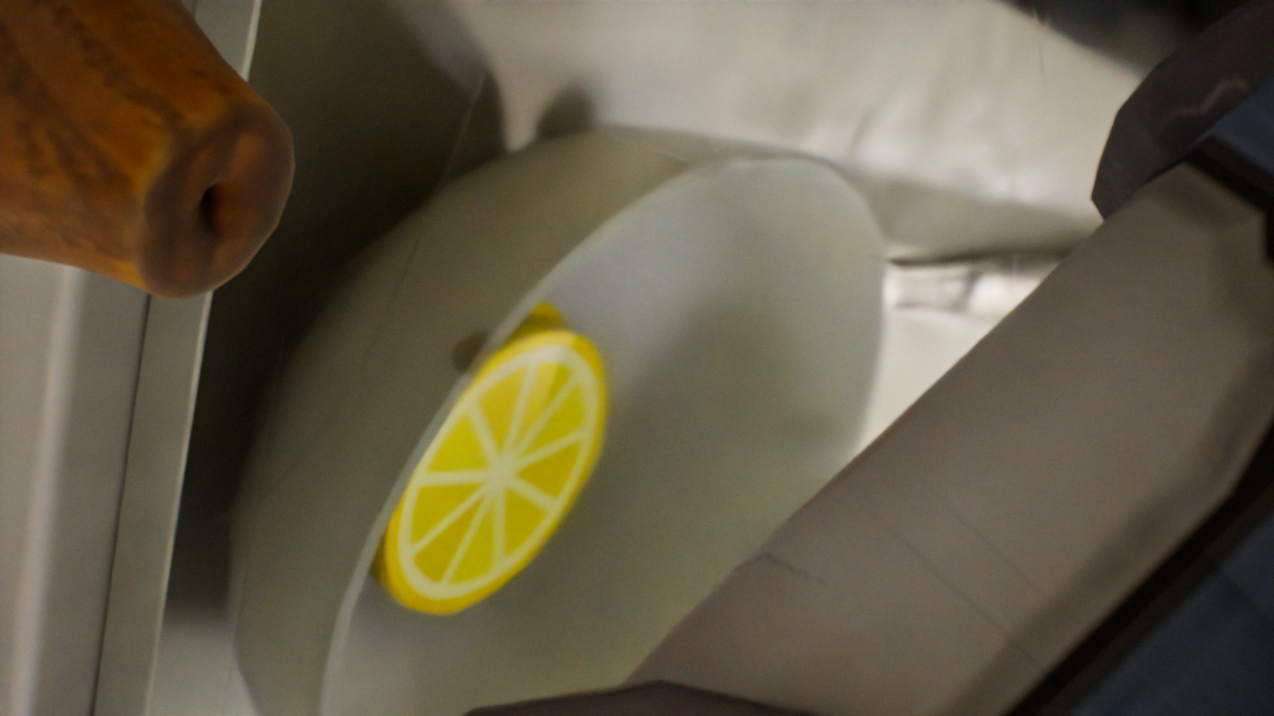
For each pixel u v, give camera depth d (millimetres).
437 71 249
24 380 284
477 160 248
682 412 240
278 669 287
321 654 282
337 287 265
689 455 241
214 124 143
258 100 146
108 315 282
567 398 249
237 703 293
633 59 233
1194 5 196
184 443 288
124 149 142
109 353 285
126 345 287
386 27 252
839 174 222
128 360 288
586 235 242
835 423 229
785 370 231
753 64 225
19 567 294
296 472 277
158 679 302
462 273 253
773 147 226
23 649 299
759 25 223
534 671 261
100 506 296
